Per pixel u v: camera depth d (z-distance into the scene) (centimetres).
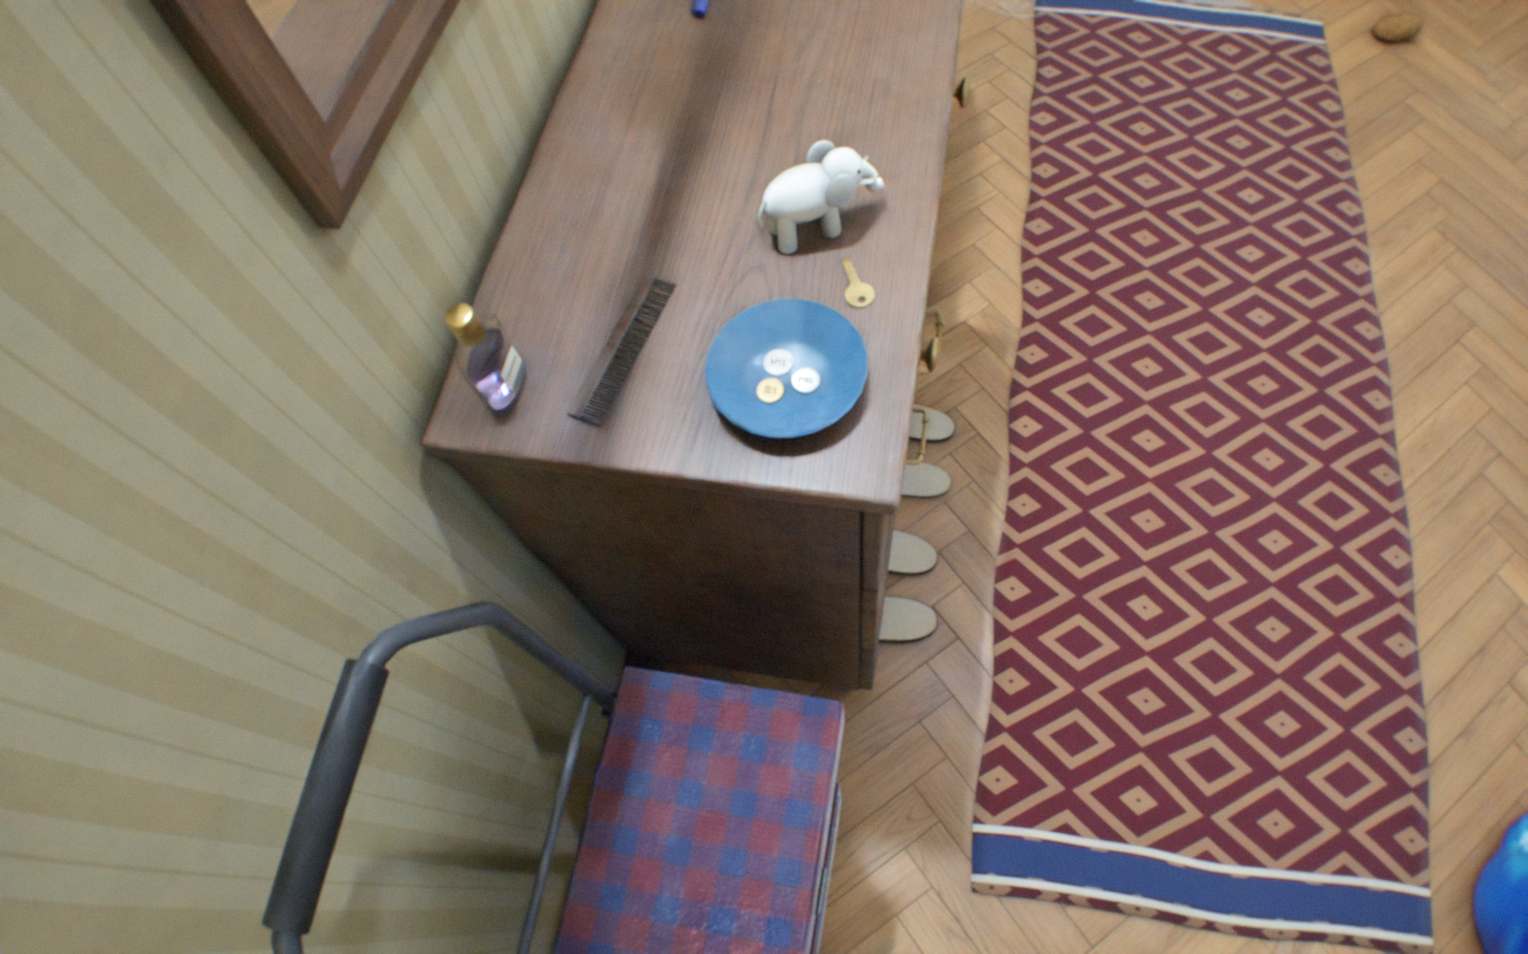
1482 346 158.6
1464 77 188.4
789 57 85.9
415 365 71.9
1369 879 123.1
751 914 73.9
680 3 91.1
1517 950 108.3
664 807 78.1
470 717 89.6
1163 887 126.2
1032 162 185.2
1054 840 130.5
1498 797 126.0
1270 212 175.1
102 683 44.5
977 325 170.2
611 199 80.1
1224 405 157.9
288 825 61.9
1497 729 130.2
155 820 49.0
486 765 94.7
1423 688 134.3
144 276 44.1
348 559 66.2
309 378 59.1
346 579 66.2
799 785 77.9
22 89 34.8
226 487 52.6
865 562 81.7
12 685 38.8
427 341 73.2
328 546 63.6
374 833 73.7
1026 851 130.3
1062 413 159.9
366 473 67.1
